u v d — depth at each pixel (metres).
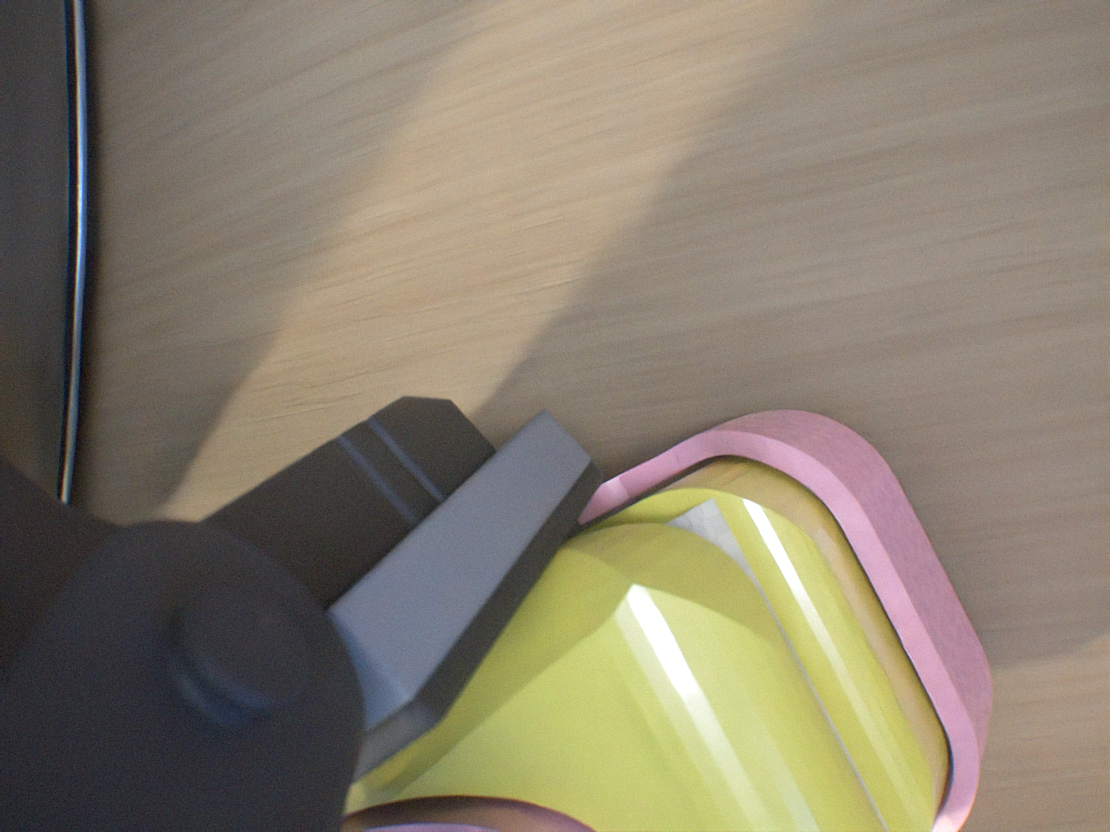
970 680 0.071
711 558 0.057
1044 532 0.080
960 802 0.067
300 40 0.110
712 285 0.091
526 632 0.054
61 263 0.119
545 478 0.063
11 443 0.115
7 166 0.107
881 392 0.085
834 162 0.085
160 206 0.125
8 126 0.107
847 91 0.083
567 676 0.052
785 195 0.087
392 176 0.106
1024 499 0.080
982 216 0.079
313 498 0.050
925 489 0.084
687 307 0.093
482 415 0.105
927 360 0.083
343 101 0.108
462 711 0.055
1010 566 0.081
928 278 0.082
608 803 0.051
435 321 0.106
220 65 0.117
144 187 0.126
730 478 0.069
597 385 0.098
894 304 0.084
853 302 0.086
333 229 0.111
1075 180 0.075
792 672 0.053
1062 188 0.076
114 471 0.136
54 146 0.115
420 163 0.104
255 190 0.116
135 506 0.134
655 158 0.092
